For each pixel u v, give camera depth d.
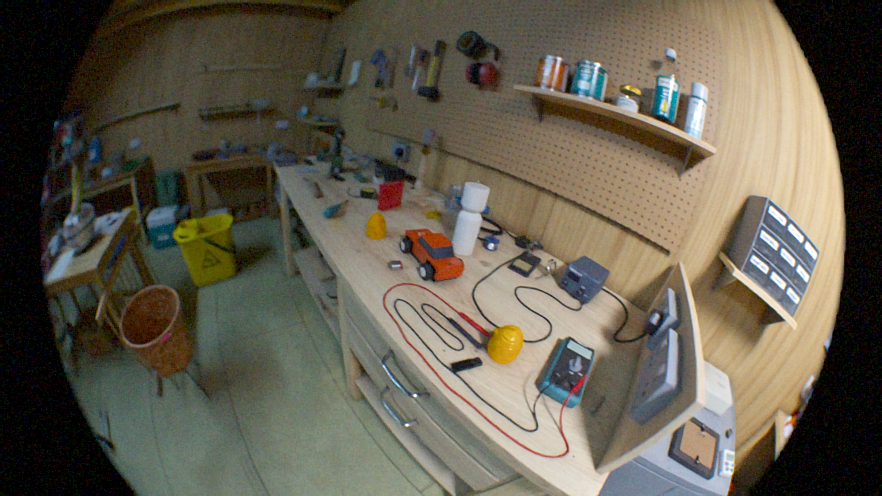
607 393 0.358
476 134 1.009
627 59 0.512
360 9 1.614
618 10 0.459
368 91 1.637
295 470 0.605
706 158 0.410
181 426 0.451
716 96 0.328
